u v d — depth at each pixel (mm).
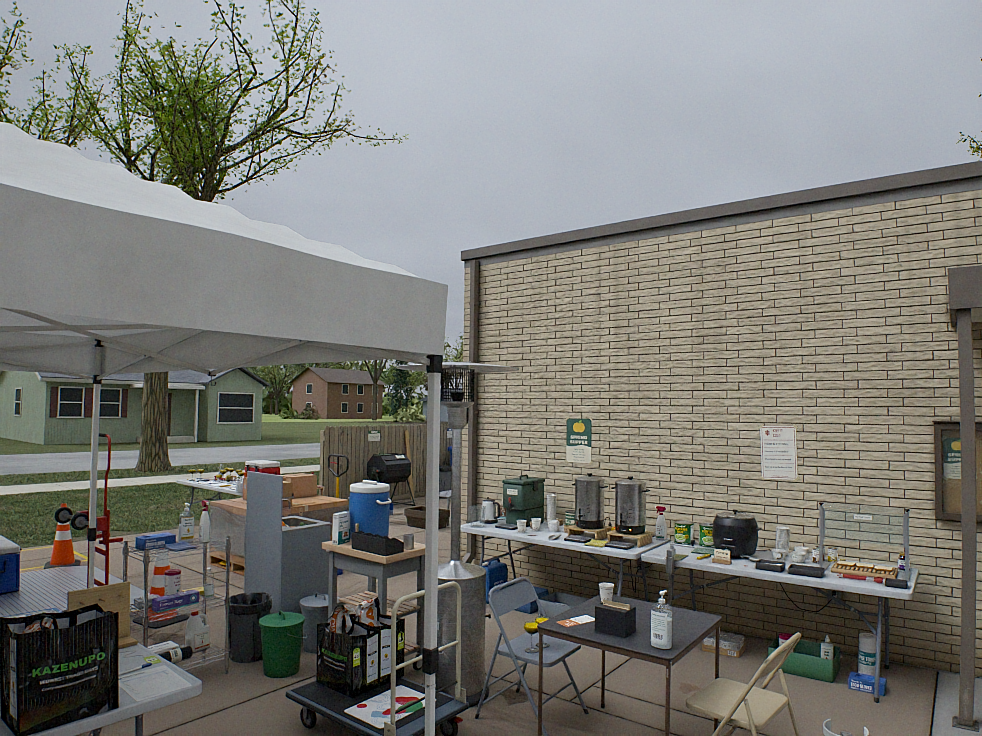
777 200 5113
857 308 4739
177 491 12849
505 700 3924
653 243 5809
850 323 4765
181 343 3309
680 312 5614
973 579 3478
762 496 5103
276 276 1623
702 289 5503
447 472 12824
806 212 5002
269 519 4857
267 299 1601
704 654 4678
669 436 5612
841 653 4637
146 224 1360
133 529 8911
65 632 2071
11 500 10980
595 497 5381
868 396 4661
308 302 1698
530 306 6614
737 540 4638
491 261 6965
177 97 14578
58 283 1216
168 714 3595
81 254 1252
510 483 5967
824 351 4870
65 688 2057
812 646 4470
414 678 4234
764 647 4799
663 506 5605
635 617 3216
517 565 6526
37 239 1186
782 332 5073
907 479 4469
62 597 5556
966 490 3531
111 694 2177
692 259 5571
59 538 6770
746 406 5226
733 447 5262
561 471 6272
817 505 4843
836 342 4820
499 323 6864
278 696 3901
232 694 3901
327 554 5082
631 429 5839
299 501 7347
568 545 5192
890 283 4609
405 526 9749
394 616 3095
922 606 4351
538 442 6457
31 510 9992
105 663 2168
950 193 4389
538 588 5939
